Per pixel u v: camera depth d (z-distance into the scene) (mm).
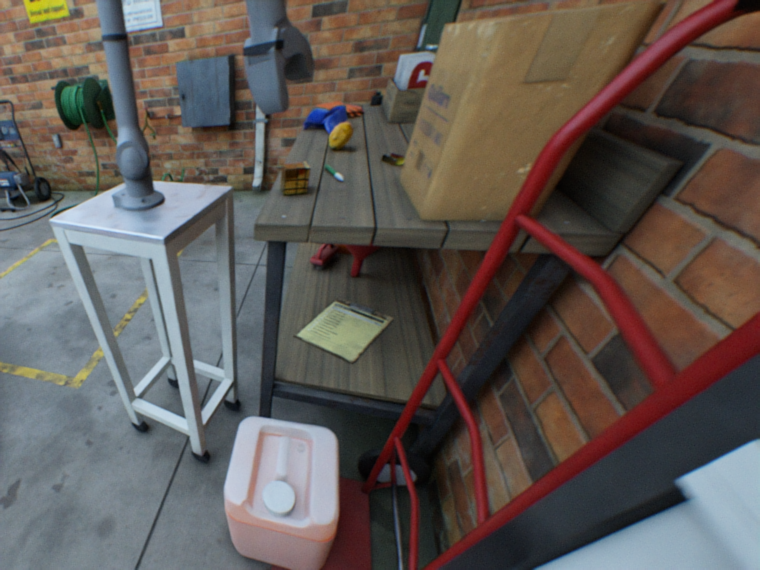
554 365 626
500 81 477
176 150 3393
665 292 451
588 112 379
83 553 1047
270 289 818
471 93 493
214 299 2021
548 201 628
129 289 2215
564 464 313
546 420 624
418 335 1161
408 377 1030
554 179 536
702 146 435
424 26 2192
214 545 1025
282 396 1085
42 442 1376
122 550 1042
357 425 1280
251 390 1464
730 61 418
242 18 2575
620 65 440
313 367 1102
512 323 685
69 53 3117
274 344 936
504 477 716
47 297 2251
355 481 1115
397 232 621
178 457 1260
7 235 3207
